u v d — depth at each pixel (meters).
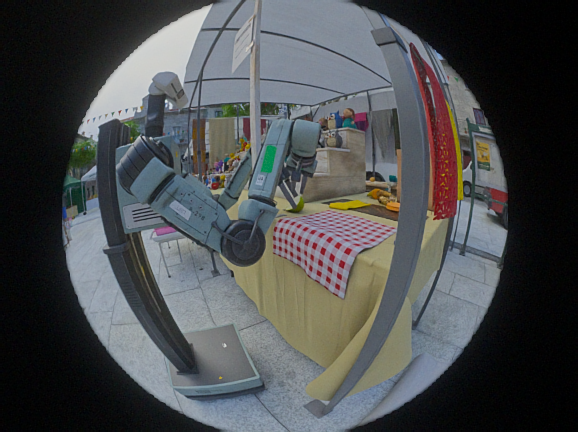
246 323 1.142
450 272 1.311
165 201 0.263
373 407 0.376
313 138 0.397
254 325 1.125
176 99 0.394
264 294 0.835
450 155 0.233
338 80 2.126
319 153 0.927
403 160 0.163
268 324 1.137
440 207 0.257
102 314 0.767
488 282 0.806
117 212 0.334
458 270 1.284
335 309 0.413
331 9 0.524
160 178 0.245
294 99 3.095
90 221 4.328
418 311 1.001
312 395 0.411
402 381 0.441
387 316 0.203
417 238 0.164
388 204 0.661
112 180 0.307
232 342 0.729
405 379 0.440
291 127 0.401
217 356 0.628
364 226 0.503
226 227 0.328
